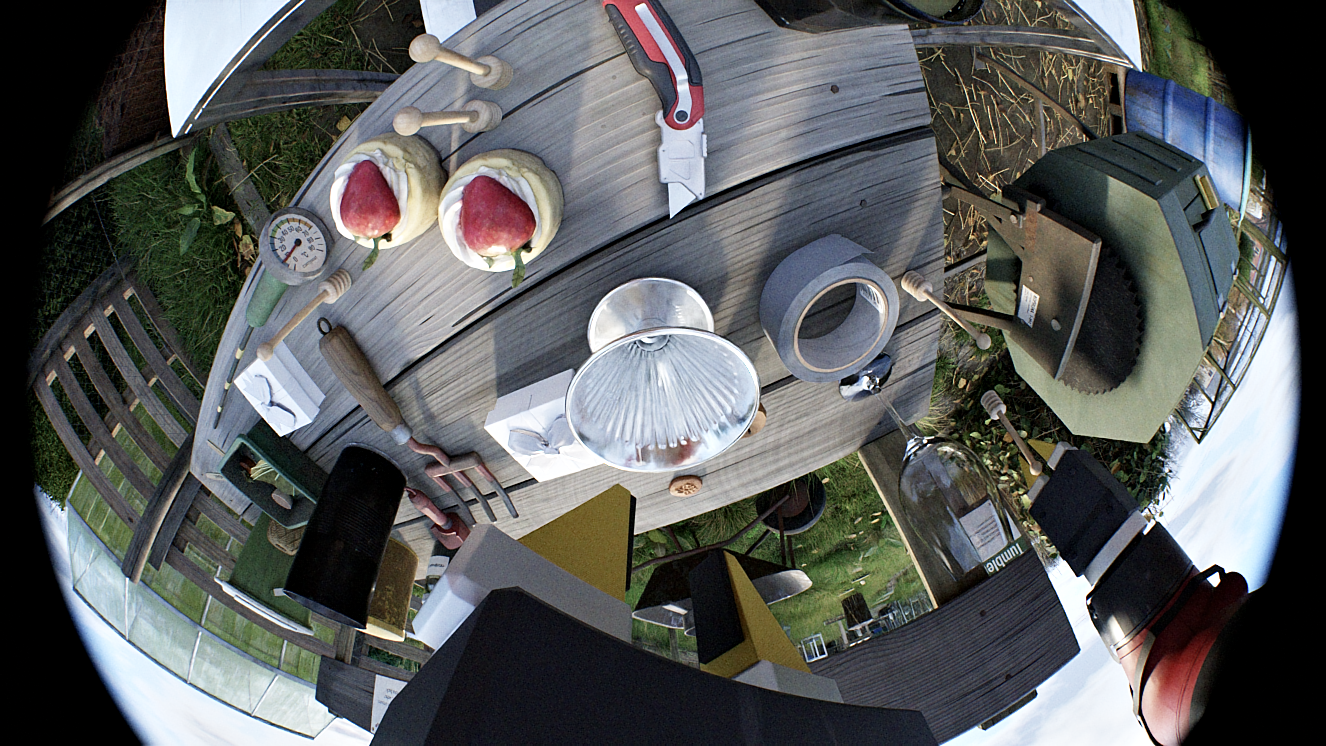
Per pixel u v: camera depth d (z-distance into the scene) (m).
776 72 0.177
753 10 0.148
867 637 5.165
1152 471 0.644
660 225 0.243
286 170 0.634
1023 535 0.436
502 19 0.136
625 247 0.248
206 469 0.341
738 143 0.208
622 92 0.180
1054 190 0.320
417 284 0.239
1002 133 0.807
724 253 0.259
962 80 0.695
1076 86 0.545
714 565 0.074
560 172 0.208
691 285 0.273
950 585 0.266
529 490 0.413
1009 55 0.574
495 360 0.293
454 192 0.163
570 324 0.281
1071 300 0.330
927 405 0.412
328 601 0.199
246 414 0.282
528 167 0.180
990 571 0.435
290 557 0.411
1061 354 0.388
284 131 0.559
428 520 0.447
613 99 0.183
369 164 0.135
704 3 0.145
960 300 1.278
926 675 0.204
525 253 0.198
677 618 1.775
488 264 0.194
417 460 0.362
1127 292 0.226
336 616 0.240
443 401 0.313
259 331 0.224
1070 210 0.303
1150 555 0.058
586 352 0.300
